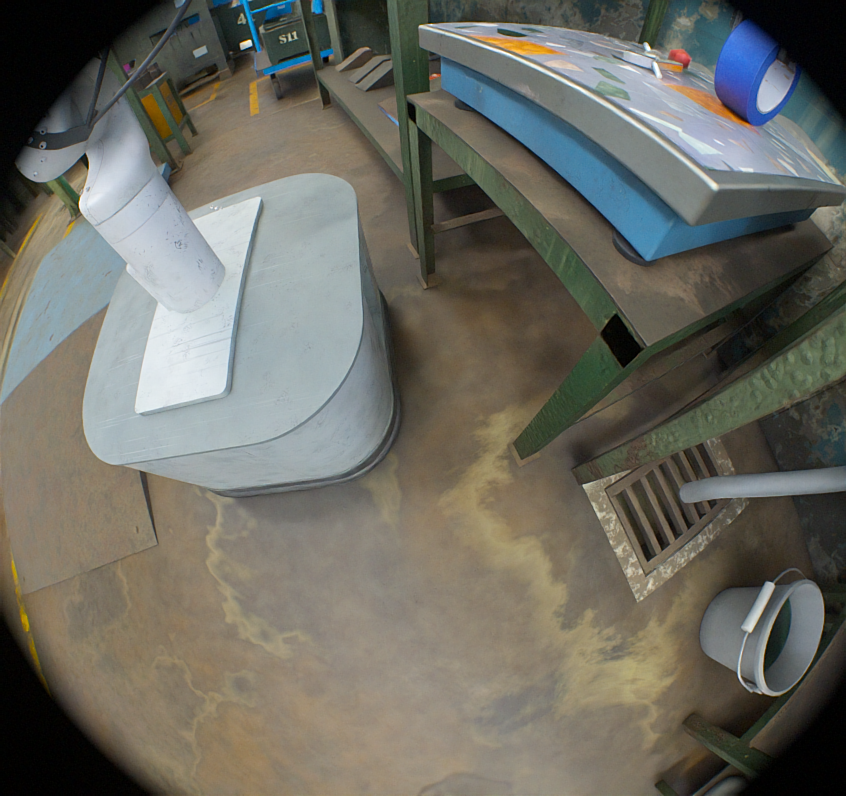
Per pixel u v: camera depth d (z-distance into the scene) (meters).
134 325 0.359
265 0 1.859
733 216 0.140
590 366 0.278
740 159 0.127
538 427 0.452
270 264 0.383
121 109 0.135
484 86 0.247
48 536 0.475
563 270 0.255
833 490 0.280
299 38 0.948
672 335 0.211
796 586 0.305
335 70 0.951
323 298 0.360
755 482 0.387
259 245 0.398
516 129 0.249
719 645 0.385
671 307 0.213
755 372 0.183
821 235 0.290
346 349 0.336
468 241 0.782
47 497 0.502
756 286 0.228
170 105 1.125
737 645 0.339
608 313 0.226
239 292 0.359
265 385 0.322
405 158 0.530
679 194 0.132
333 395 0.322
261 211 0.427
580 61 0.174
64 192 0.899
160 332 0.340
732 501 0.551
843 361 0.109
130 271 0.268
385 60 0.805
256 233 0.408
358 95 0.797
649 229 0.183
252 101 1.317
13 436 0.524
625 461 0.404
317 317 0.350
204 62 1.476
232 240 0.392
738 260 0.239
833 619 0.343
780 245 0.259
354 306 0.355
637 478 0.579
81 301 0.667
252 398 0.317
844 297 0.283
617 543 0.536
